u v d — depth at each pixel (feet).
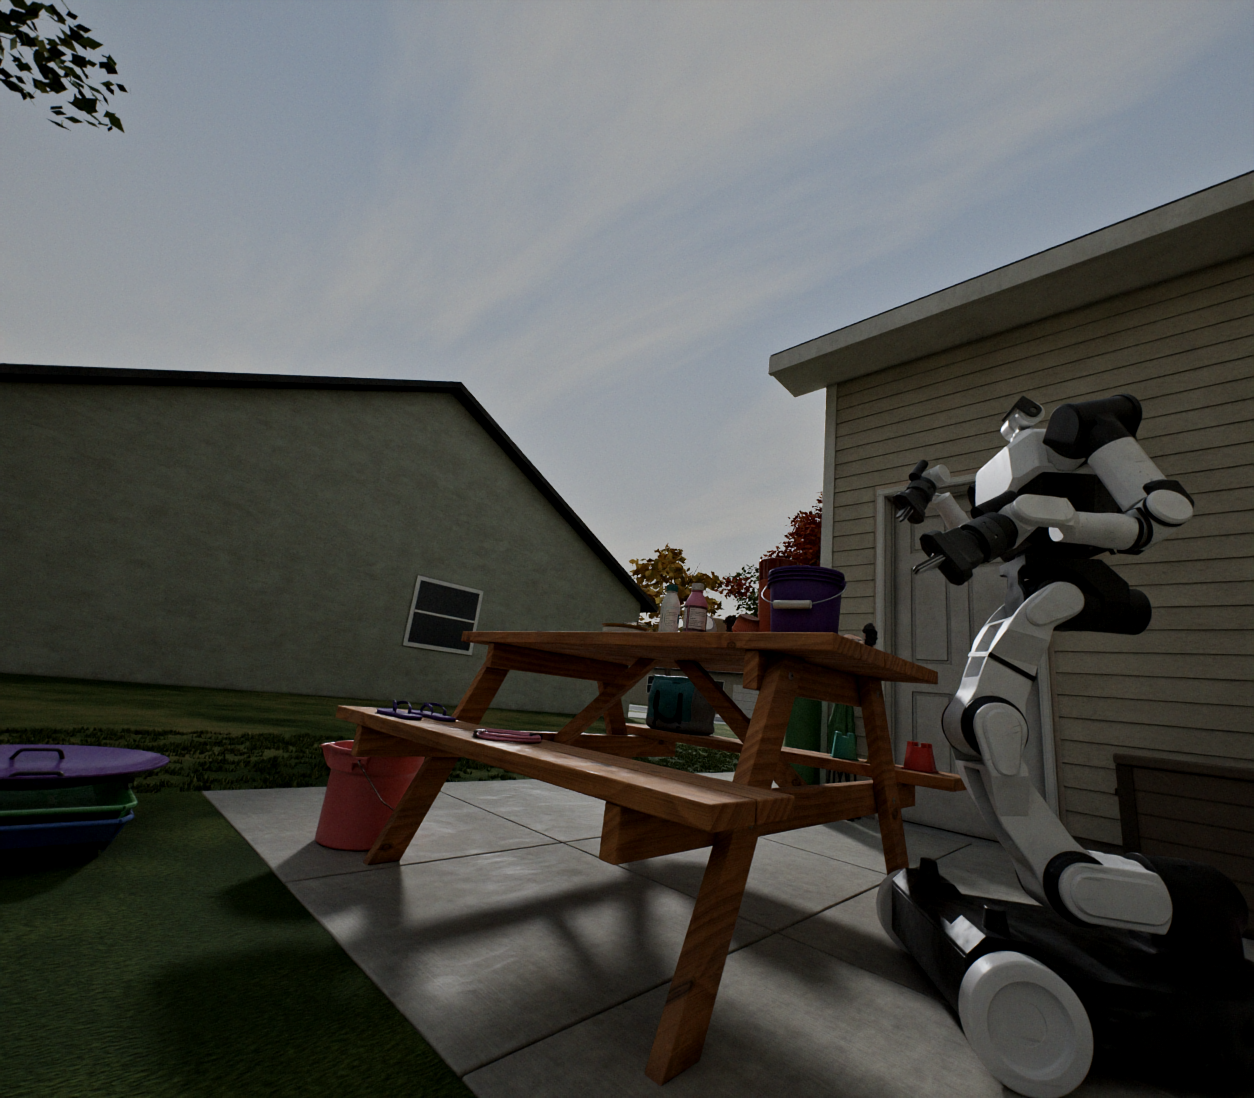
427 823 7.046
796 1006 3.643
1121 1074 3.298
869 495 12.856
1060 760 9.324
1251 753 7.898
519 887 5.201
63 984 3.012
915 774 5.593
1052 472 4.352
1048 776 9.294
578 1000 3.421
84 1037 2.635
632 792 2.818
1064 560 4.364
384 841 5.456
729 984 3.832
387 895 4.673
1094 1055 3.141
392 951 3.757
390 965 3.577
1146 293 10.187
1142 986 3.217
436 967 3.617
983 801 4.302
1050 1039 3.064
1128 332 10.224
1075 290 10.480
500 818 7.730
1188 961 3.583
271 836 5.850
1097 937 3.967
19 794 5.804
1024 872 4.048
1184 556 8.910
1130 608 4.233
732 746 7.093
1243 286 9.276
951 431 11.955
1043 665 9.728
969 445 11.623
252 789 7.768
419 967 3.593
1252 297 9.168
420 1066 2.697
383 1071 2.636
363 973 3.454
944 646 11.377
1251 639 8.187
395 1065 2.685
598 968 3.846
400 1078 2.603
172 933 3.671
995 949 3.324
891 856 5.351
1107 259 9.740
